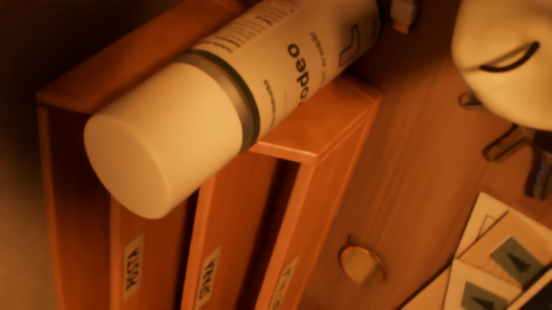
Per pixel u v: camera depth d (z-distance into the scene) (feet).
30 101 1.215
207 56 0.921
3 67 1.107
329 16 1.034
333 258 1.560
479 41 0.632
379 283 1.486
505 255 1.235
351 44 1.068
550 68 0.622
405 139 1.258
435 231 1.331
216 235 1.327
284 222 1.251
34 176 1.348
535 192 1.115
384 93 1.232
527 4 0.583
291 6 1.017
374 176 1.353
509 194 1.179
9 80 1.137
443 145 1.213
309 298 1.697
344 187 1.383
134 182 0.879
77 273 1.509
